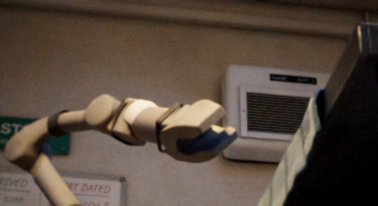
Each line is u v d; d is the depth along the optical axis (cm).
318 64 463.5
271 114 427.0
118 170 420.0
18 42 444.1
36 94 432.2
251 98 429.5
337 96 130.2
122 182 415.8
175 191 419.2
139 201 414.3
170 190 419.0
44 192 198.4
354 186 153.9
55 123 204.5
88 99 435.0
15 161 206.3
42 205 405.5
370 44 122.8
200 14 462.3
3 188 406.6
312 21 470.4
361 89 131.4
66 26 452.3
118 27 456.5
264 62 459.3
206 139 178.7
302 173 147.3
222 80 443.3
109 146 425.0
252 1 476.0
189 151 177.6
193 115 174.0
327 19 477.6
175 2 468.6
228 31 464.9
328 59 465.8
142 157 424.8
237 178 426.8
